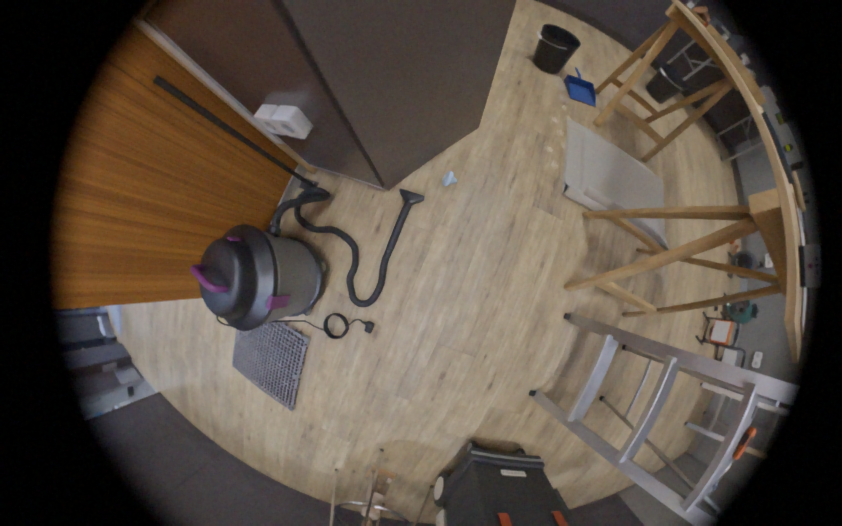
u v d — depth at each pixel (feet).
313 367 2.584
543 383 2.561
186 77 0.613
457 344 2.625
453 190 2.797
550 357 2.597
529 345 2.616
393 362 2.603
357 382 2.572
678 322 2.596
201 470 1.450
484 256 2.721
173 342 2.547
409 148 1.896
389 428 2.505
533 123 2.909
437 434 2.497
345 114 1.044
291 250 1.945
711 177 2.929
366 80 0.914
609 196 2.788
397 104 1.258
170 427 1.765
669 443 2.273
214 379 2.509
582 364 2.577
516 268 2.707
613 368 2.556
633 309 2.641
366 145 1.443
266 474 2.309
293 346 2.556
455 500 1.605
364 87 0.952
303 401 2.527
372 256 2.722
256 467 2.318
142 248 0.779
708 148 3.039
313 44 0.539
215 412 2.427
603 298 2.663
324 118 1.134
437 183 2.806
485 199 2.786
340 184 2.812
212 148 1.218
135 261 0.721
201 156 1.137
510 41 3.138
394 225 2.756
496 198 2.788
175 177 0.949
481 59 1.255
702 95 1.216
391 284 2.692
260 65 0.634
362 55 0.746
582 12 3.090
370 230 2.752
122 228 0.556
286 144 1.837
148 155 0.622
